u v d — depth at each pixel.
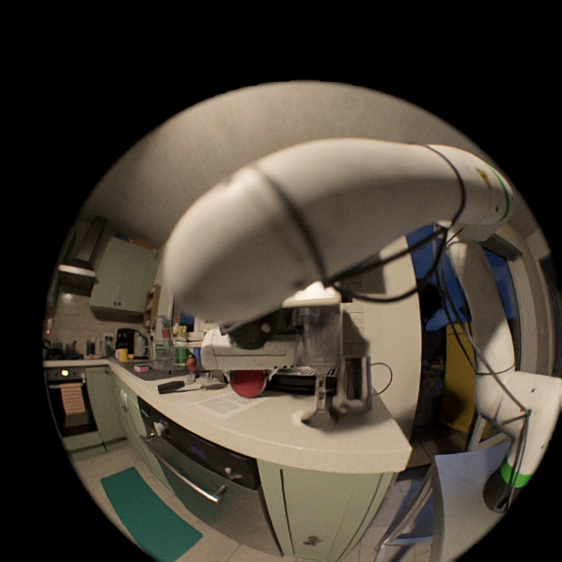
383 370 0.717
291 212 0.052
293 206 0.051
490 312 0.163
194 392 0.364
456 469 0.178
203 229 0.052
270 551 0.229
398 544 0.189
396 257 0.106
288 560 0.228
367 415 0.268
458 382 1.273
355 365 0.285
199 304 0.071
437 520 0.083
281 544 0.228
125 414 0.542
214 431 0.215
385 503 0.589
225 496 0.251
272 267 0.070
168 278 0.062
